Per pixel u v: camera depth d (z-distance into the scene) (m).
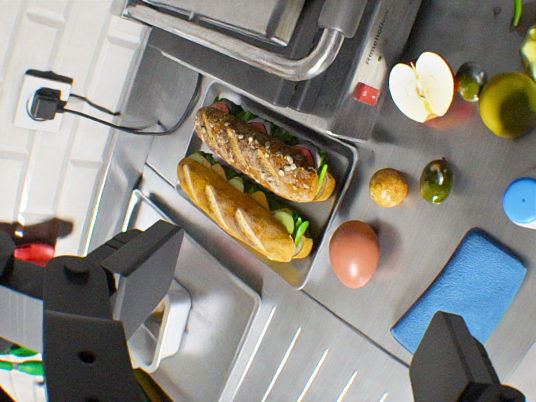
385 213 0.521
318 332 0.552
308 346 0.558
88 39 0.690
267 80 0.442
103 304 0.070
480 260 0.417
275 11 0.403
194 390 0.676
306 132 0.603
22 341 0.071
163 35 0.569
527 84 0.389
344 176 0.559
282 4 0.402
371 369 0.496
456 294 0.429
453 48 0.493
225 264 0.673
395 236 0.508
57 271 0.074
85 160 0.768
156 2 0.536
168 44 0.559
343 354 0.524
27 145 0.673
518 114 0.389
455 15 0.496
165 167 0.798
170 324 0.668
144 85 0.779
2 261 0.069
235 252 0.663
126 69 0.762
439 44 0.505
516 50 0.444
